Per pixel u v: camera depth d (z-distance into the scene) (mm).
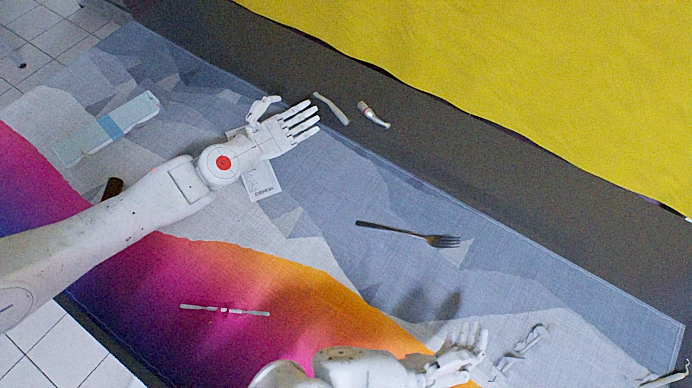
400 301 705
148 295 712
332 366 466
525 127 870
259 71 994
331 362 470
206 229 777
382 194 814
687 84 602
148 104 925
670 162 719
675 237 765
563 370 647
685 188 748
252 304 704
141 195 605
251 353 663
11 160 861
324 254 750
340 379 464
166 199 625
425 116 919
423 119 914
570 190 818
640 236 766
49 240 509
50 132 900
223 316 690
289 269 736
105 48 1033
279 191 818
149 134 894
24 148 877
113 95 955
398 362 514
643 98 657
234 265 740
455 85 890
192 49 1036
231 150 702
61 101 946
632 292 712
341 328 683
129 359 660
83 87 969
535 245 757
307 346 668
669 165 725
